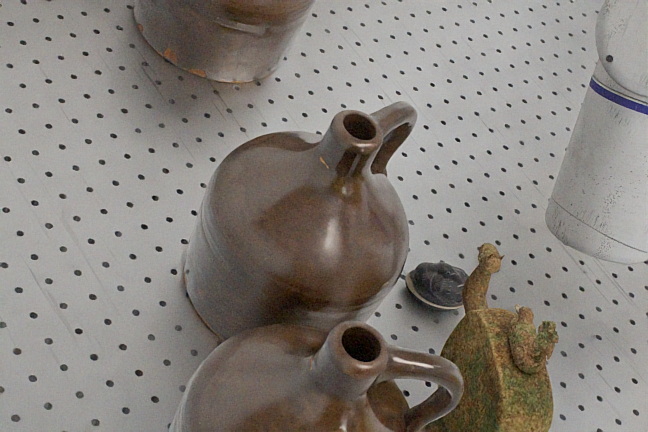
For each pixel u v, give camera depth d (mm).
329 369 765
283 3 1130
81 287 967
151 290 990
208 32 1135
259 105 1186
